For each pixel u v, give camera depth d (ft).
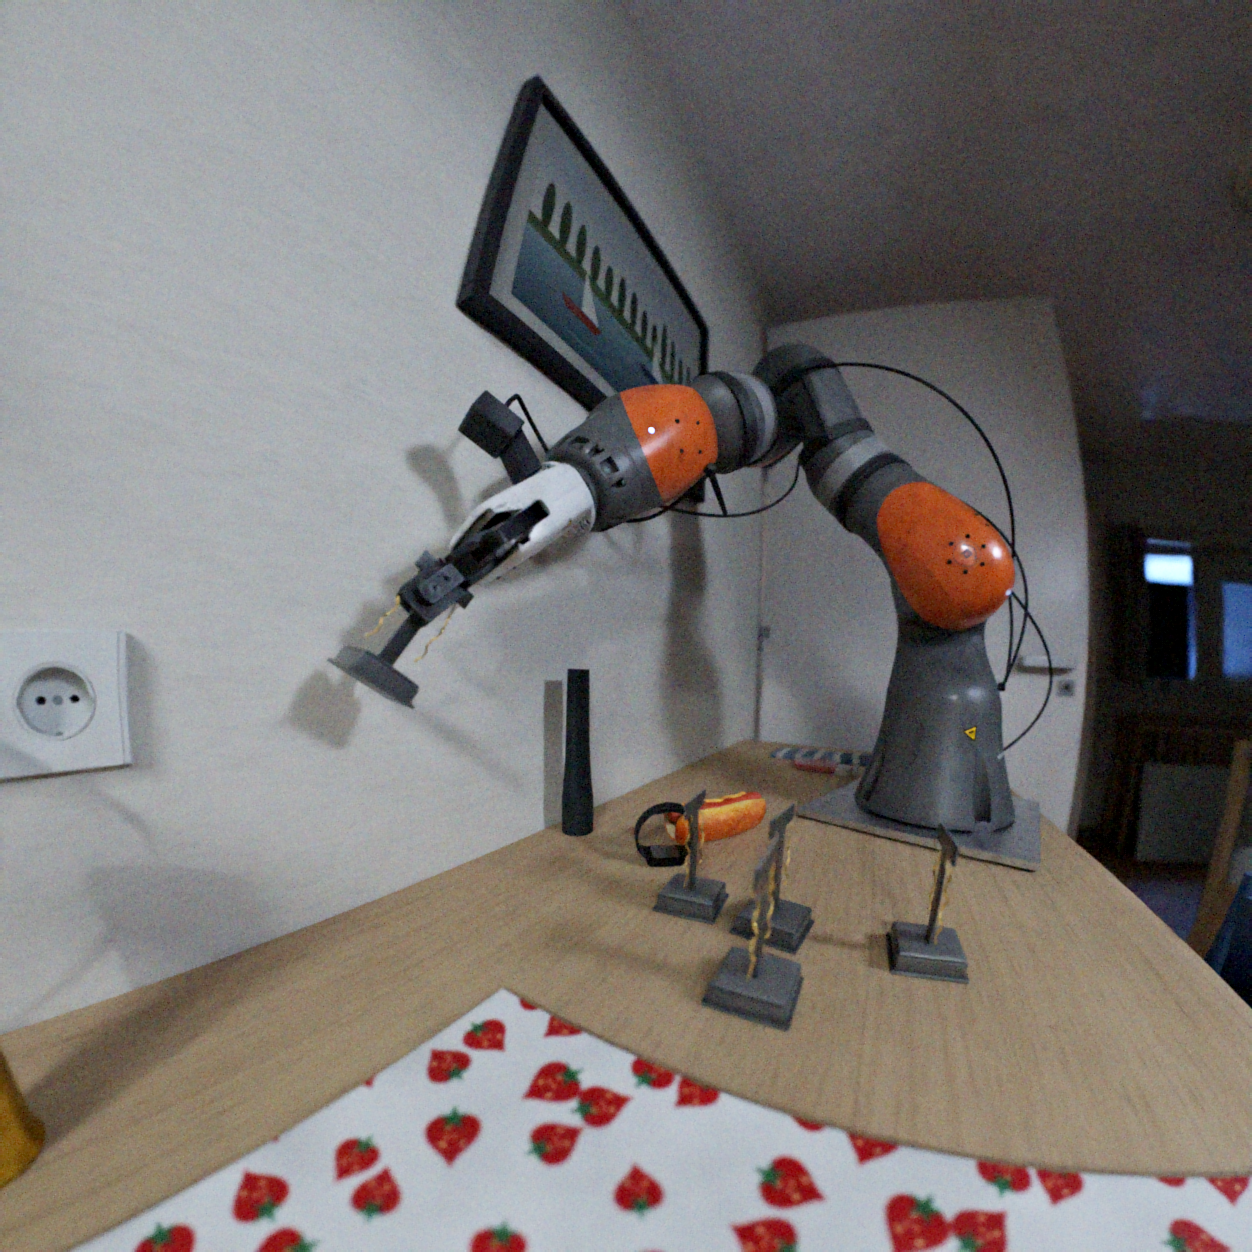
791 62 1.643
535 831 1.691
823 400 1.845
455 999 0.738
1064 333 3.933
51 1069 0.265
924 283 3.821
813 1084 0.581
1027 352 3.249
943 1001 0.749
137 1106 0.301
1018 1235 0.270
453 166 0.895
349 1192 0.318
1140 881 5.171
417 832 1.203
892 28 1.222
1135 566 6.312
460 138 0.869
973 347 3.486
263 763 0.810
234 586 0.726
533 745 1.660
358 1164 0.360
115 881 0.511
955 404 1.341
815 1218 0.350
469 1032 0.644
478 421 0.998
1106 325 3.531
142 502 0.530
